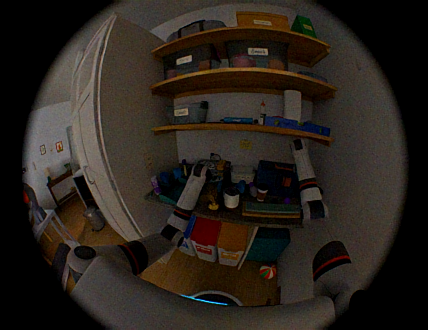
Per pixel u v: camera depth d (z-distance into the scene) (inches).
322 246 5.37
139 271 6.23
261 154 35.37
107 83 11.79
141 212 26.35
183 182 34.55
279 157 33.96
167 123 34.52
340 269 2.32
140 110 22.76
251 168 36.54
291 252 27.14
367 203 6.20
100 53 6.91
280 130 19.87
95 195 32.20
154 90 24.54
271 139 32.59
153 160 30.65
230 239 31.75
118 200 20.51
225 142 37.13
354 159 10.35
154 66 21.82
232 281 30.12
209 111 34.32
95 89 10.49
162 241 11.45
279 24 9.56
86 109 13.10
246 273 32.81
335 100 13.41
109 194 21.94
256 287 26.34
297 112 19.21
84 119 14.69
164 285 26.36
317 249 5.67
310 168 13.43
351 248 6.42
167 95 30.31
